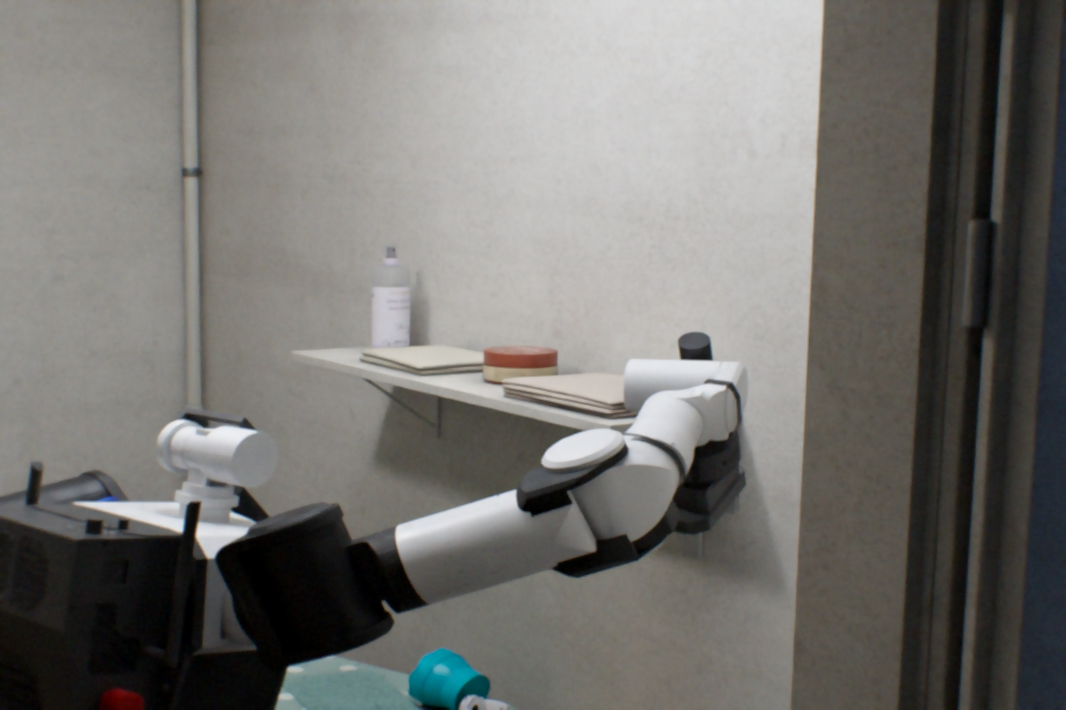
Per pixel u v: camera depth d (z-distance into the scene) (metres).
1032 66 1.091
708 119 2.171
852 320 1.201
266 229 3.177
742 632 2.201
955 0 1.121
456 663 2.525
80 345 3.323
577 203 2.406
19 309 3.245
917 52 1.133
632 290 2.323
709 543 2.239
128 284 3.358
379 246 2.853
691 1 2.178
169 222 3.386
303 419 3.122
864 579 1.212
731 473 1.931
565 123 2.413
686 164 2.212
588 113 2.369
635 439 1.642
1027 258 1.106
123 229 3.336
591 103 2.361
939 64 1.123
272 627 1.598
